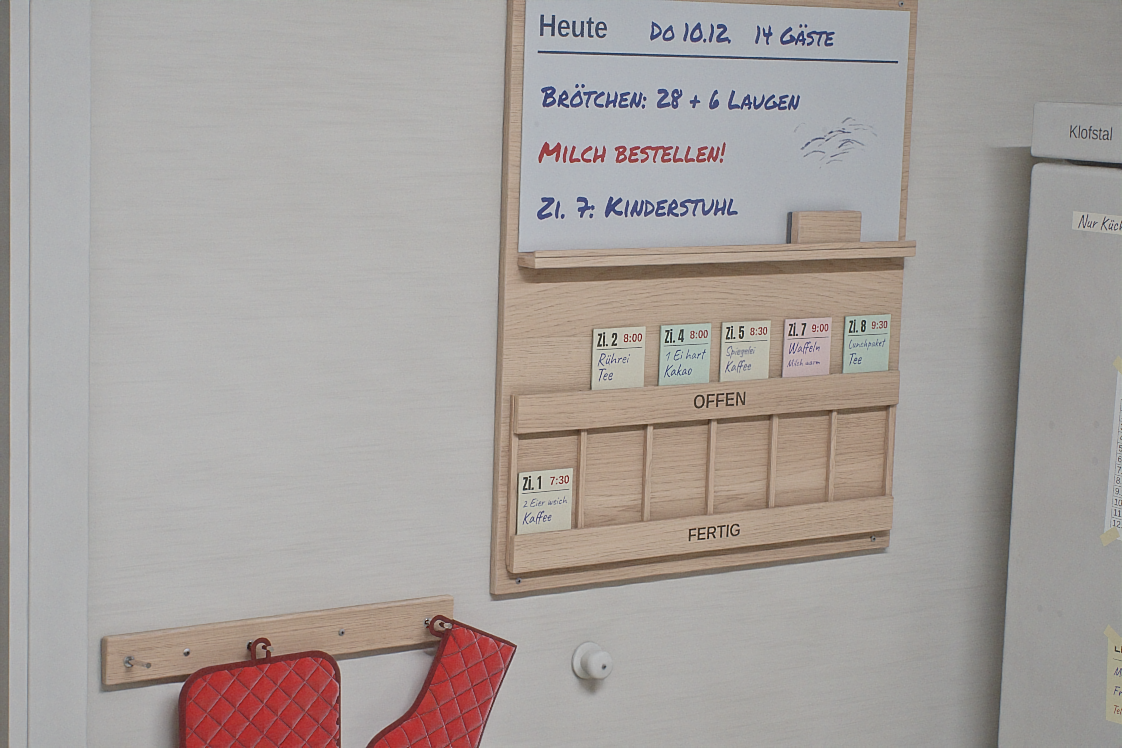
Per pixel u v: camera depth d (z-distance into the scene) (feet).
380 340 8.665
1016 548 10.000
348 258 8.546
